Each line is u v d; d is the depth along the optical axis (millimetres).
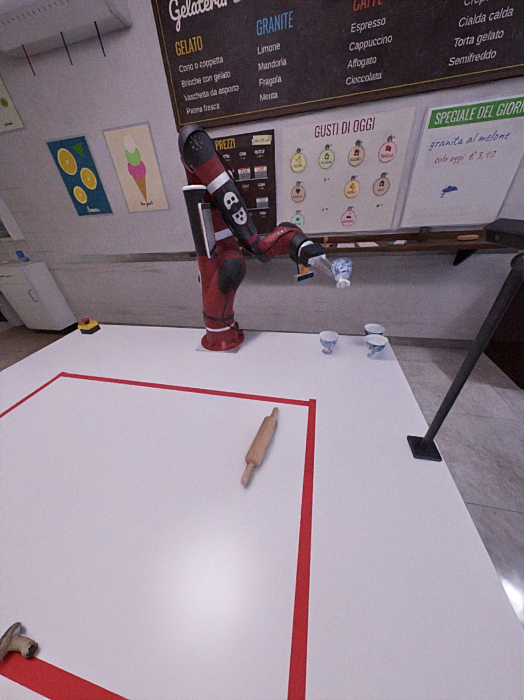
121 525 483
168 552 440
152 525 480
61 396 846
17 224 2520
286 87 1468
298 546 434
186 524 477
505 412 1535
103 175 2040
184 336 1174
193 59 1493
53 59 1678
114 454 627
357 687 306
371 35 1284
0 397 866
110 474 580
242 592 388
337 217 1799
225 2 1336
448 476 520
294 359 940
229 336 1029
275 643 341
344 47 1328
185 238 2185
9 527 495
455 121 1394
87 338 1231
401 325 2176
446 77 1305
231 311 987
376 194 1658
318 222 1847
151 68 1586
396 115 1434
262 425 627
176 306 2643
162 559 432
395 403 709
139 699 310
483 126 1380
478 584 377
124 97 1706
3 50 1621
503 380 1783
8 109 1916
